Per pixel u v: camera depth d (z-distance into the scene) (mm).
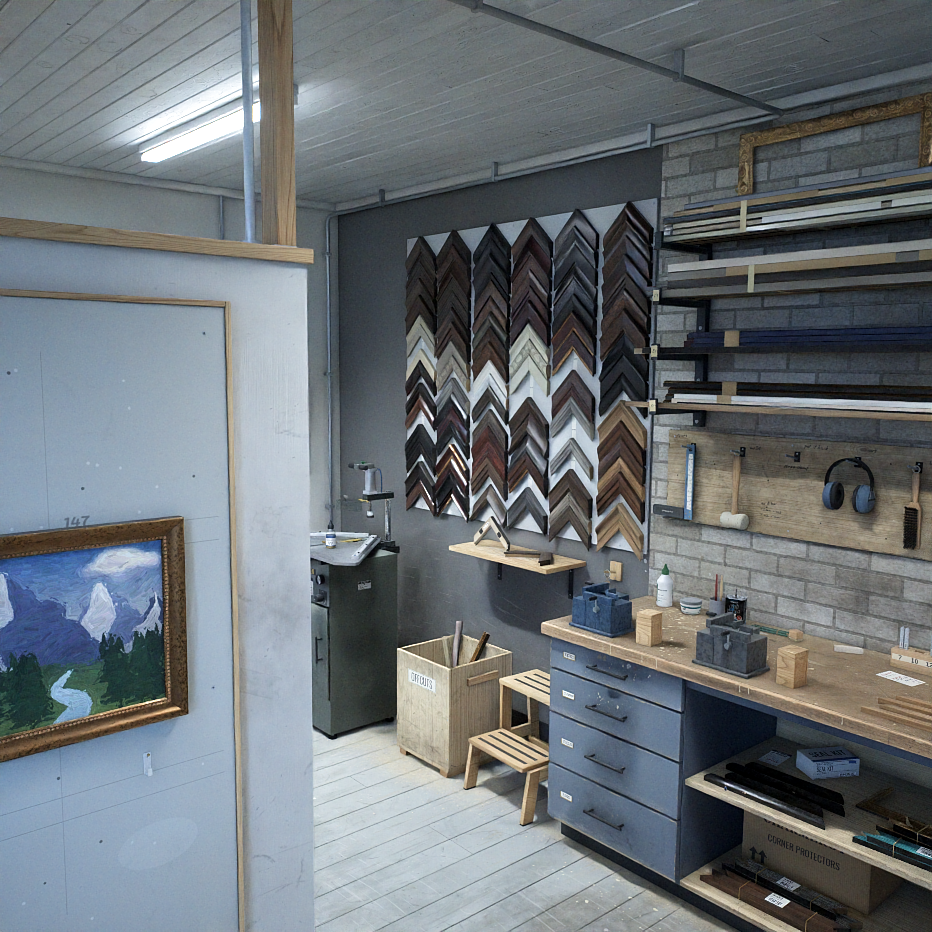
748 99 2915
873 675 2816
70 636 1593
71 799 1637
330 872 3237
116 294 1633
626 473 3782
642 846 3099
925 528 2896
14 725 1547
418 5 2360
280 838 1972
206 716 1796
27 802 1588
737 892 2912
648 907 3045
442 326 4625
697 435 3525
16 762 1569
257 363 1828
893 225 2922
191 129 3508
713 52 2703
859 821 2716
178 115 3432
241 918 1888
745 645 2770
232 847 1862
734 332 3181
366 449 5300
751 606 3418
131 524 1627
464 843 3439
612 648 3101
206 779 1809
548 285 4052
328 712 4352
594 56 2742
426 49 2694
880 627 3048
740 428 3399
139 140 3830
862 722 2444
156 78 2989
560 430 4088
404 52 2719
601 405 3852
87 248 1594
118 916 1717
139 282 1658
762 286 2976
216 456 1757
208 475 1750
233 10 2410
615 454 3823
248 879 1929
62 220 4363
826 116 3036
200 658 1775
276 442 1873
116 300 1601
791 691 2670
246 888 1928
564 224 3981
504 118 3434
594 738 3233
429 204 4698
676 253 3561
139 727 1708
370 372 5213
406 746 4180
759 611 3393
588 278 3869
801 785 2915
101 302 1589
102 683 1639
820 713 2533
